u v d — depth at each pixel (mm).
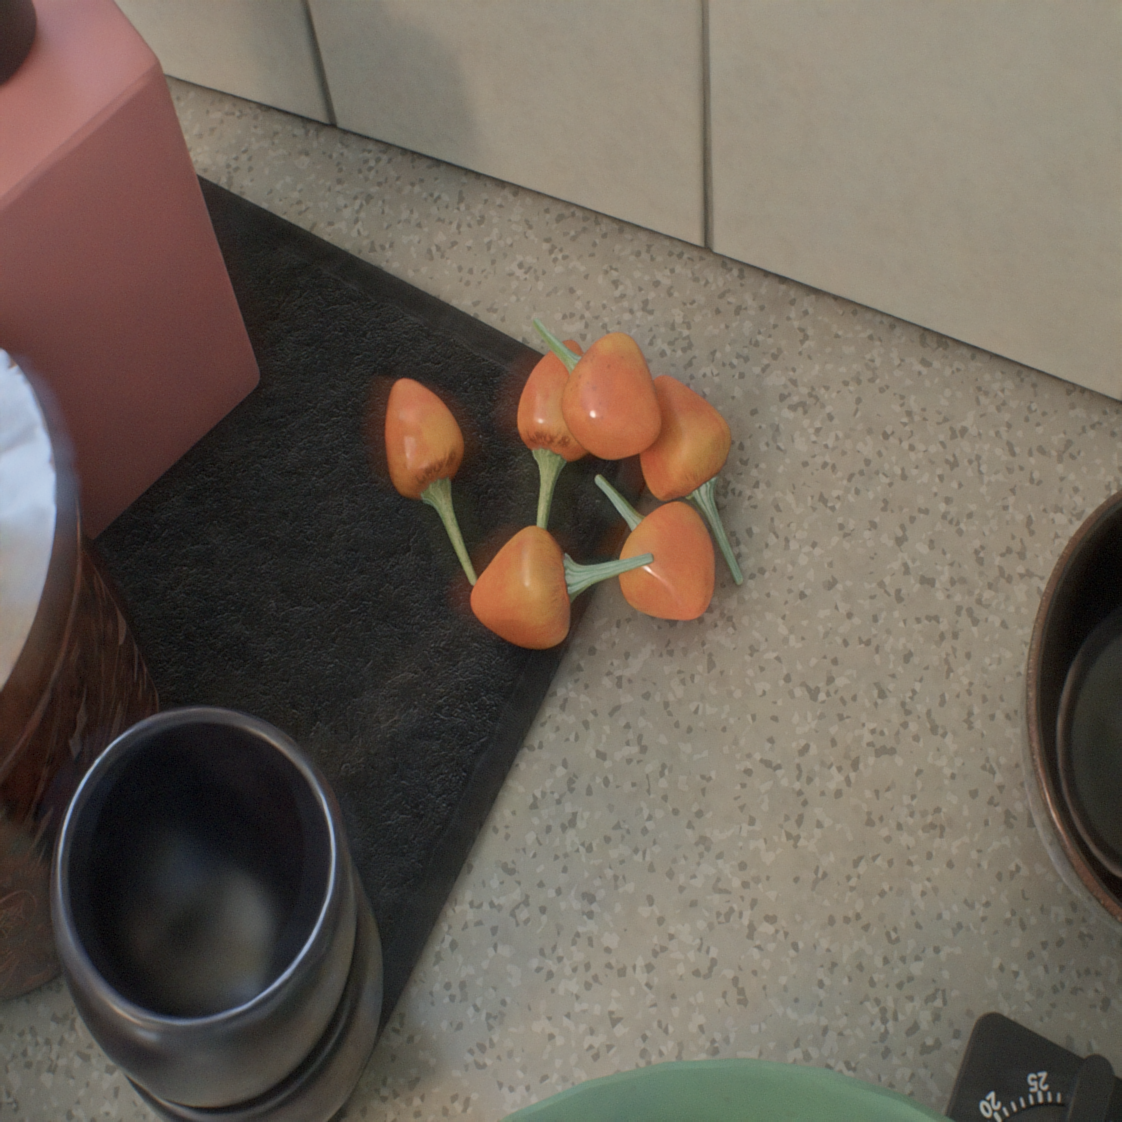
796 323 534
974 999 437
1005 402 515
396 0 520
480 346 537
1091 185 448
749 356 531
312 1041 371
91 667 422
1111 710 452
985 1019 406
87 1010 353
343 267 556
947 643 482
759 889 456
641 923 456
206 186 578
